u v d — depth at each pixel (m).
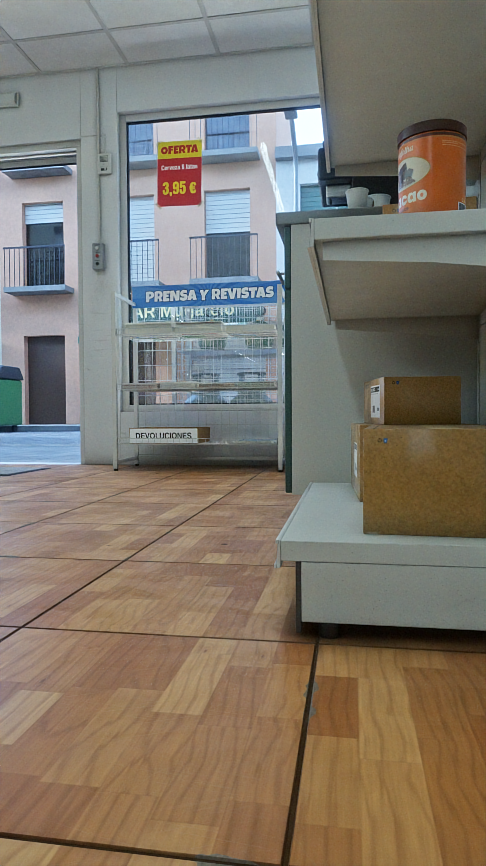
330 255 0.912
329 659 0.836
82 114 4.177
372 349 1.720
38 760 0.596
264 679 0.774
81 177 4.191
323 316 1.740
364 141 1.510
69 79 4.186
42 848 0.474
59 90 4.200
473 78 1.230
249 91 3.983
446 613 0.884
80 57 4.027
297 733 0.643
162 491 2.704
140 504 2.311
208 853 0.468
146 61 4.070
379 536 0.946
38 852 0.470
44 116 4.223
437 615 0.886
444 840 0.480
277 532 1.742
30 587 1.199
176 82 4.062
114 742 0.628
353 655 0.850
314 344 1.746
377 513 0.961
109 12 3.579
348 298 1.360
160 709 0.697
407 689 0.744
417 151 0.935
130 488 2.830
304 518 1.115
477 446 0.924
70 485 2.964
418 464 0.945
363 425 1.312
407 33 1.083
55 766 0.585
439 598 0.885
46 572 1.314
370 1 0.998
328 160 1.596
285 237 1.755
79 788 0.551
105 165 4.128
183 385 3.694
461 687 0.748
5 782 0.560
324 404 1.746
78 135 4.186
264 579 1.245
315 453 1.754
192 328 3.716
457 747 0.614
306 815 0.511
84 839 0.484
